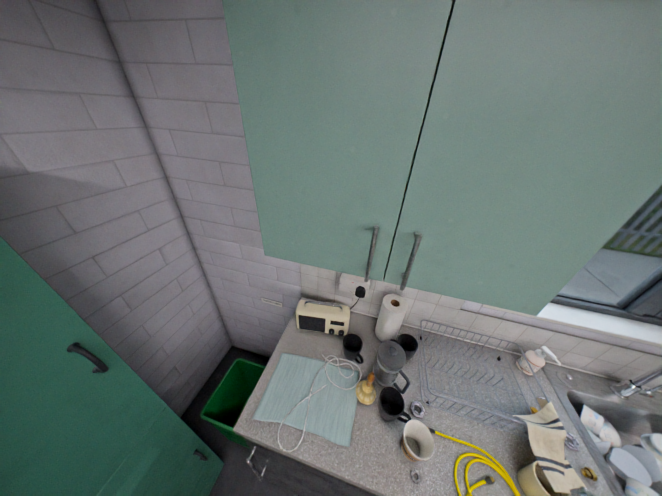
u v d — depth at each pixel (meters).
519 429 0.688
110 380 0.543
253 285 1.288
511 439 0.721
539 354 0.857
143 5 0.665
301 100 0.396
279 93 0.400
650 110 0.288
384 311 0.912
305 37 0.346
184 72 0.738
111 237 0.855
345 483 0.664
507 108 0.325
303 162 0.459
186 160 0.932
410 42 0.316
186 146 0.895
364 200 0.467
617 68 0.277
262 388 0.810
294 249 0.602
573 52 0.279
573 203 0.366
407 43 0.317
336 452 0.670
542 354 0.855
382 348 0.787
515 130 0.336
